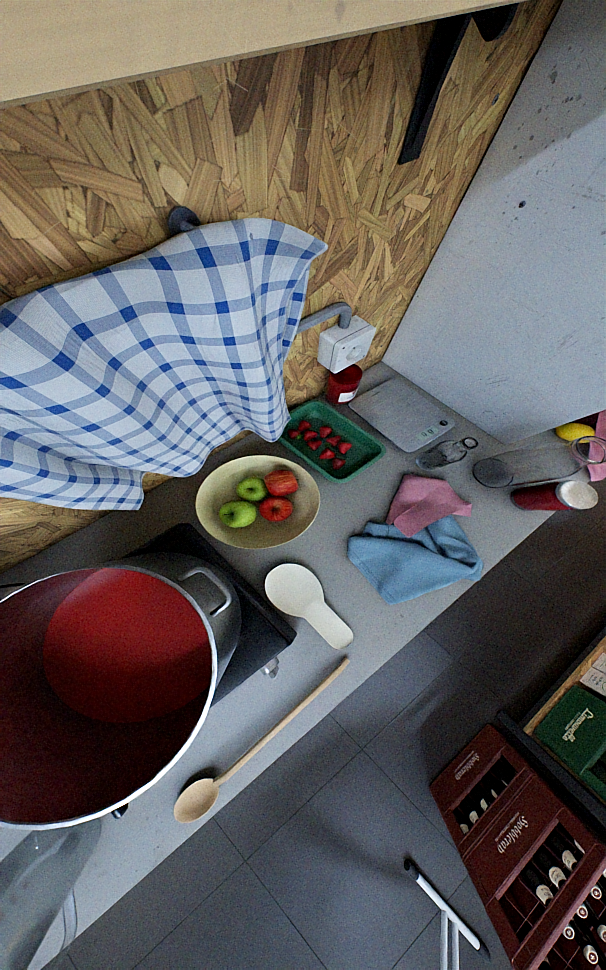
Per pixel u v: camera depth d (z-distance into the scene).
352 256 0.323
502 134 0.283
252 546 0.469
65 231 0.165
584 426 0.594
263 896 0.951
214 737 0.428
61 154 0.140
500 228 0.342
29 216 0.151
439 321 0.500
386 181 0.262
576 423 0.604
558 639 1.263
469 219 0.356
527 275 0.359
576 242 0.306
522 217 0.320
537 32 0.224
